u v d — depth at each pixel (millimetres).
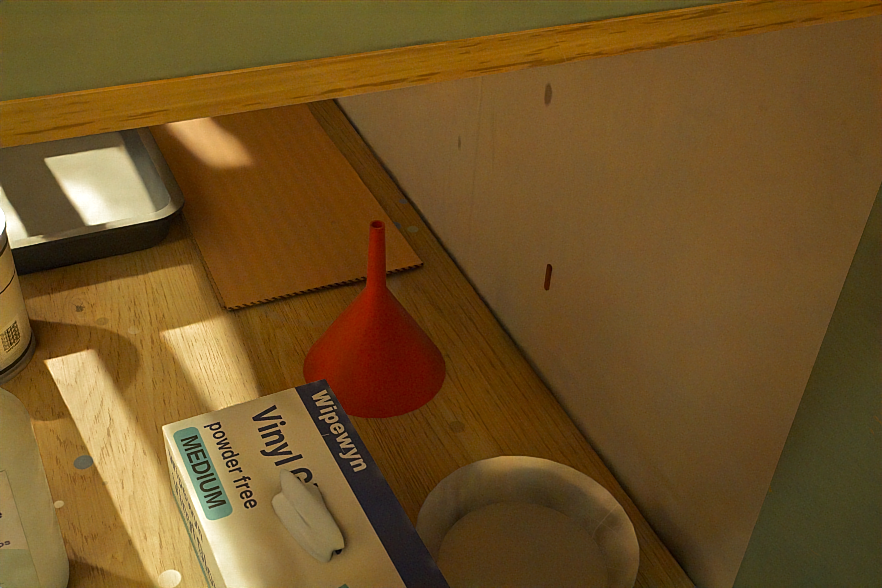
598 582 694
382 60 296
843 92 492
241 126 1161
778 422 591
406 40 193
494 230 900
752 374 604
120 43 171
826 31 494
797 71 518
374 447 788
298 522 632
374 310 803
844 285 456
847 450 477
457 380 853
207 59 179
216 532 629
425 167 1022
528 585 689
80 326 883
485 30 199
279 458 680
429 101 975
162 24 172
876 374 449
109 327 884
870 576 481
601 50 326
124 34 170
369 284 798
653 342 697
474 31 198
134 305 910
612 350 751
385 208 1055
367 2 185
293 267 954
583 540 721
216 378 840
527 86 787
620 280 720
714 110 585
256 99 287
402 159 1078
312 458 681
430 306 929
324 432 701
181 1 171
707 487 674
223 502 648
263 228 1002
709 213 609
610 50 328
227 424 702
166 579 683
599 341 767
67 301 909
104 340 870
